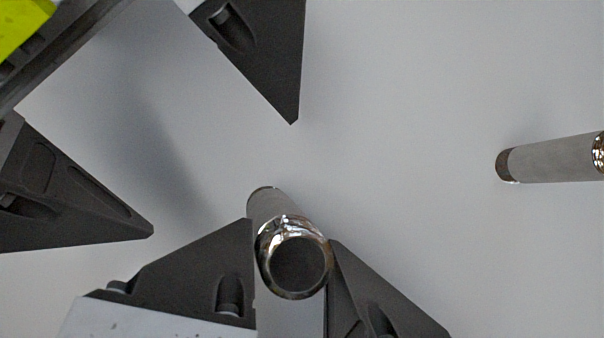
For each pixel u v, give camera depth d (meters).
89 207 0.145
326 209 0.289
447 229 0.297
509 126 0.306
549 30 0.315
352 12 0.301
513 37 0.312
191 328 0.096
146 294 0.102
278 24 0.127
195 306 0.104
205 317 0.102
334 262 0.156
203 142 0.284
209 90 0.287
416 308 0.140
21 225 0.133
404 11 0.304
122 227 0.159
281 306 0.282
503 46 0.310
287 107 0.156
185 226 0.280
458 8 0.309
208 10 0.112
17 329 0.265
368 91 0.298
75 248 0.272
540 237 0.303
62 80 0.278
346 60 0.298
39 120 0.275
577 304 0.303
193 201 0.281
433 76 0.303
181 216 0.280
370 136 0.296
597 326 0.303
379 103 0.298
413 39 0.304
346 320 0.132
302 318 0.283
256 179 0.286
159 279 0.110
